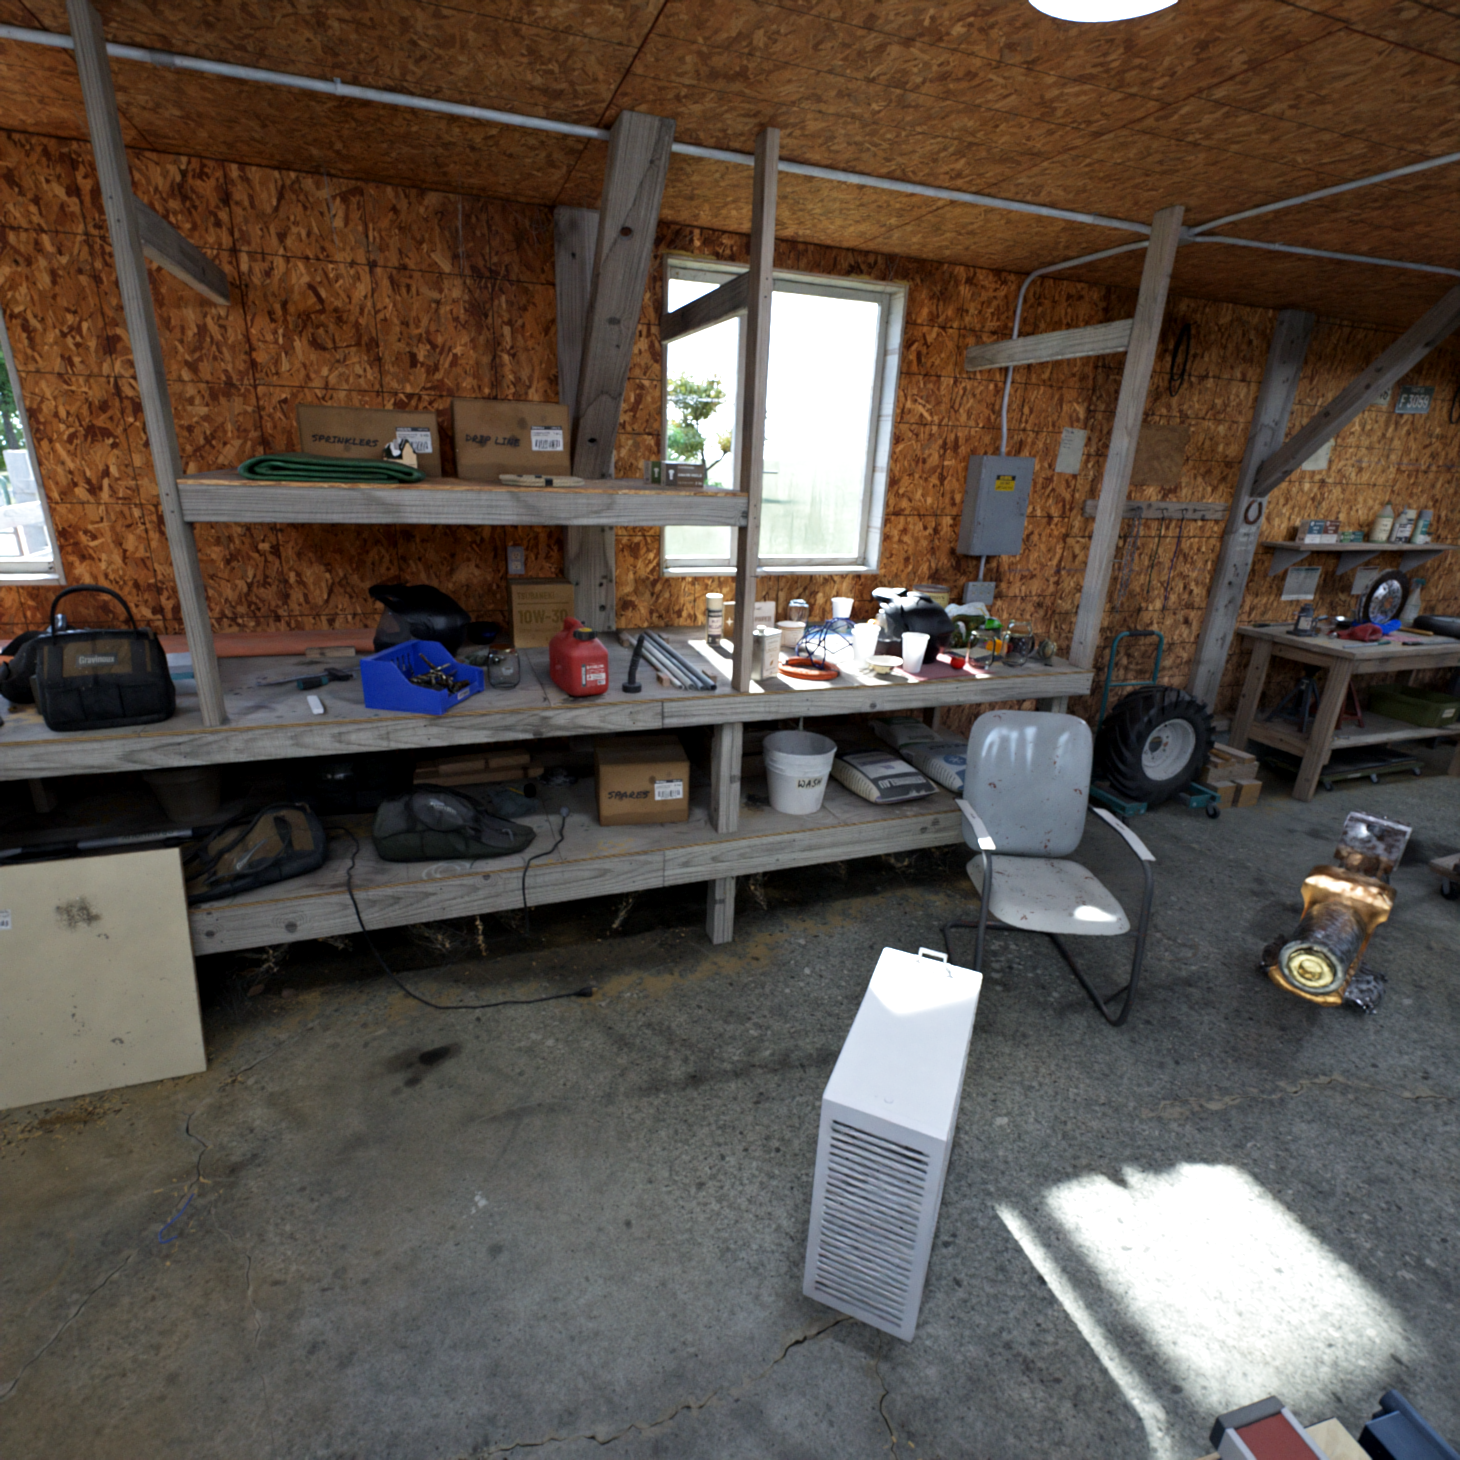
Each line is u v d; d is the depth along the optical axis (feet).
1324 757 14.384
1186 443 13.651
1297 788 14.776
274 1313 5.419
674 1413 4.953
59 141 7.786
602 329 8.392
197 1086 7.270
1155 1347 5.435
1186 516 14.147
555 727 7.900
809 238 10.277
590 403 9.233
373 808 9.313
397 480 6.860
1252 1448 2.114
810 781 9.560
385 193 8.795
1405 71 5.466
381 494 6.733
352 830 8.924
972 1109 7.374
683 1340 5.358
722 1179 6.558
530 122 6.799
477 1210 6.206
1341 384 14.460
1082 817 9.316
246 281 8.635
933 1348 5.372
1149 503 13.767
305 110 6.897
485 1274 5.730
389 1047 7.832
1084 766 9.246
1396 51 5.216
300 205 8.578
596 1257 5.883
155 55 5.888
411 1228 6.042
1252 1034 8.517
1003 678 9.625
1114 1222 6.325
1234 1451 2.127
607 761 9.096
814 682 8.991
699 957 9.427
